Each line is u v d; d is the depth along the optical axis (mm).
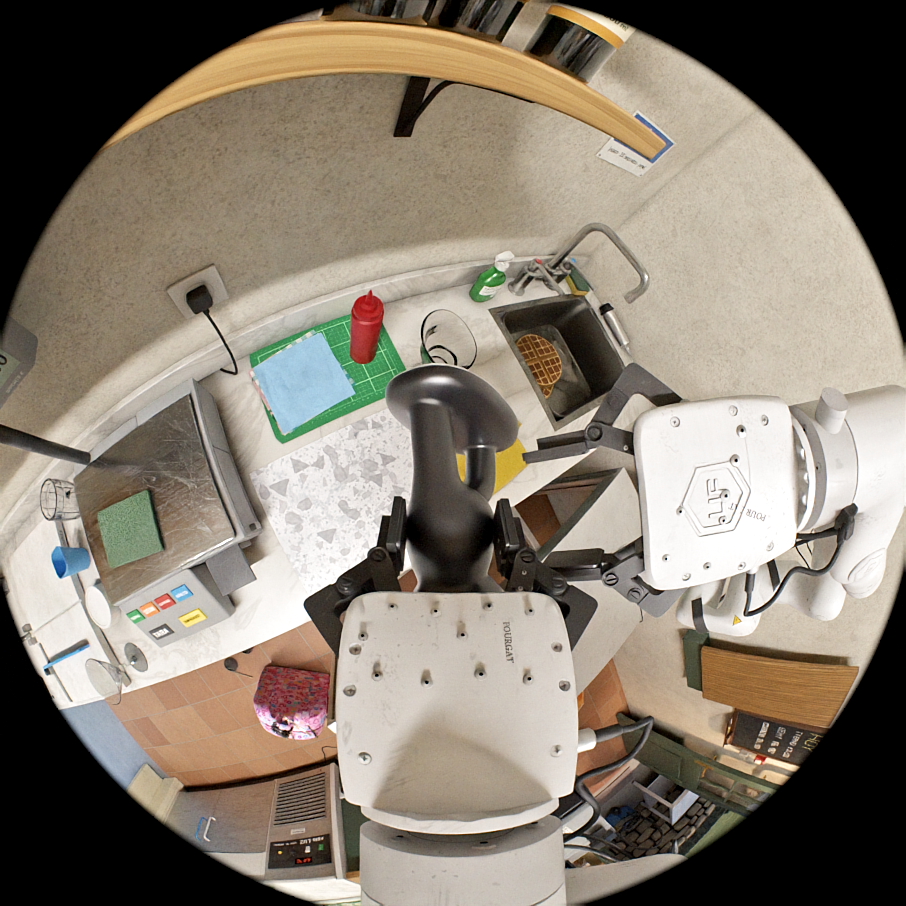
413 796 53
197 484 349
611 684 1701
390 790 54
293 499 512
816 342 304
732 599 353
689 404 118
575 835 51
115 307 198
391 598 124
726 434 106
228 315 399
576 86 69
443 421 203
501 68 58
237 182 188
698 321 611
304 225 322
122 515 280
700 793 693
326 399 553
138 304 231
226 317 400
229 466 436
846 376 247
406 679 91
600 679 1674
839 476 59
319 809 624
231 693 980
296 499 514
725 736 677
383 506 564
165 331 317
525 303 760
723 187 313
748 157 192
